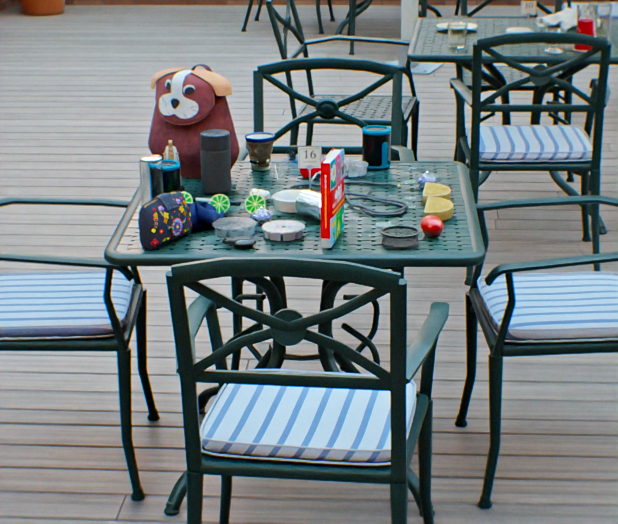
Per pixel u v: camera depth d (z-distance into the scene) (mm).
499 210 6686
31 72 9604
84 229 6483
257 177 4411
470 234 3884
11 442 4507
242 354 5140
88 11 11787
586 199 4373
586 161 5757
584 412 4670
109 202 4447
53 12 11637
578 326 4016
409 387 3649
